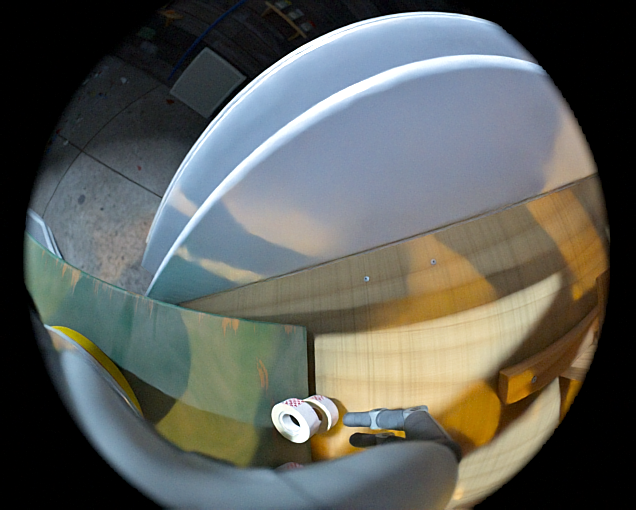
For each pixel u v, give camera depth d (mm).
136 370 67
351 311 256
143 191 641
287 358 206
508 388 75
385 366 200
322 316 280
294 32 552
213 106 997
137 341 78
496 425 69
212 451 78
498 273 152
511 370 89
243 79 862
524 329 105
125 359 63
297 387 202
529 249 125
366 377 207
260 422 137
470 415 105
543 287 98
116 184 481
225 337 148
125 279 513
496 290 148
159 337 95
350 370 223
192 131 949
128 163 535
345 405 204
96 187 363
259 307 368
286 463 119
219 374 128
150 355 83
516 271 134
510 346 111
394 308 223
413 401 160
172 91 701
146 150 634
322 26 509
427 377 164
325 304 284
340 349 244
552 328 69
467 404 116
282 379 187
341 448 171
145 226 649
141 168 619
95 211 374
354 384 211
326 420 159
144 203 648
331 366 240
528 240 128
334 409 172
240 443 105
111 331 61
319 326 276
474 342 146
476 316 156
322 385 235
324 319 276
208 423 94
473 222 190
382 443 71
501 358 114
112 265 459
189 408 89
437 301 193
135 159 574
